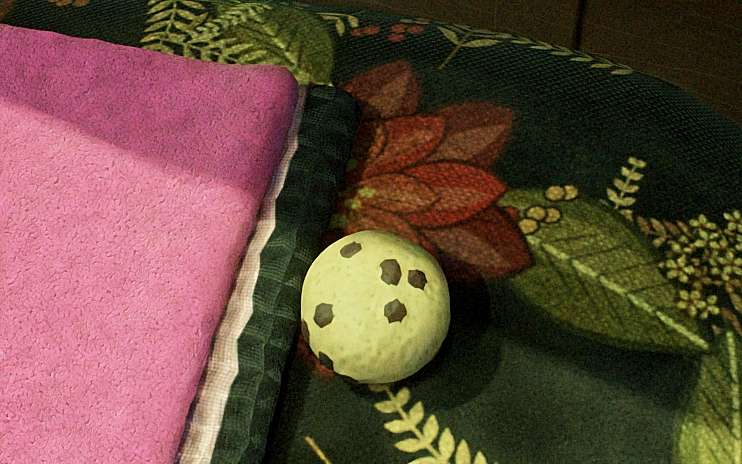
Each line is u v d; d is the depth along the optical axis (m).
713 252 0.372
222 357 0.344
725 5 0.531
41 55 0.383
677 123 0.401
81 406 0.331
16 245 0.356
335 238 0.377
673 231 0.376
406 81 0.405
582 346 0.356
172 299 0.340
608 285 0.366
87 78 0.381
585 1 0.569
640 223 0.377
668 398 0.349
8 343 0.341
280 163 0.372
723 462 0.340
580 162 0.388
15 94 0.381
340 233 0.377
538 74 0.409
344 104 0.383
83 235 0.356
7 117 0.377
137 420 0.325
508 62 0.412
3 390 0.335
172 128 0.372
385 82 0.406
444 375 0.355
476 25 0.617
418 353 0.338
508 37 0.427
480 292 0.366
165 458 0.323
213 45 0.418
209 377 0.342
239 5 0.434
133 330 0.338
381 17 0.432
